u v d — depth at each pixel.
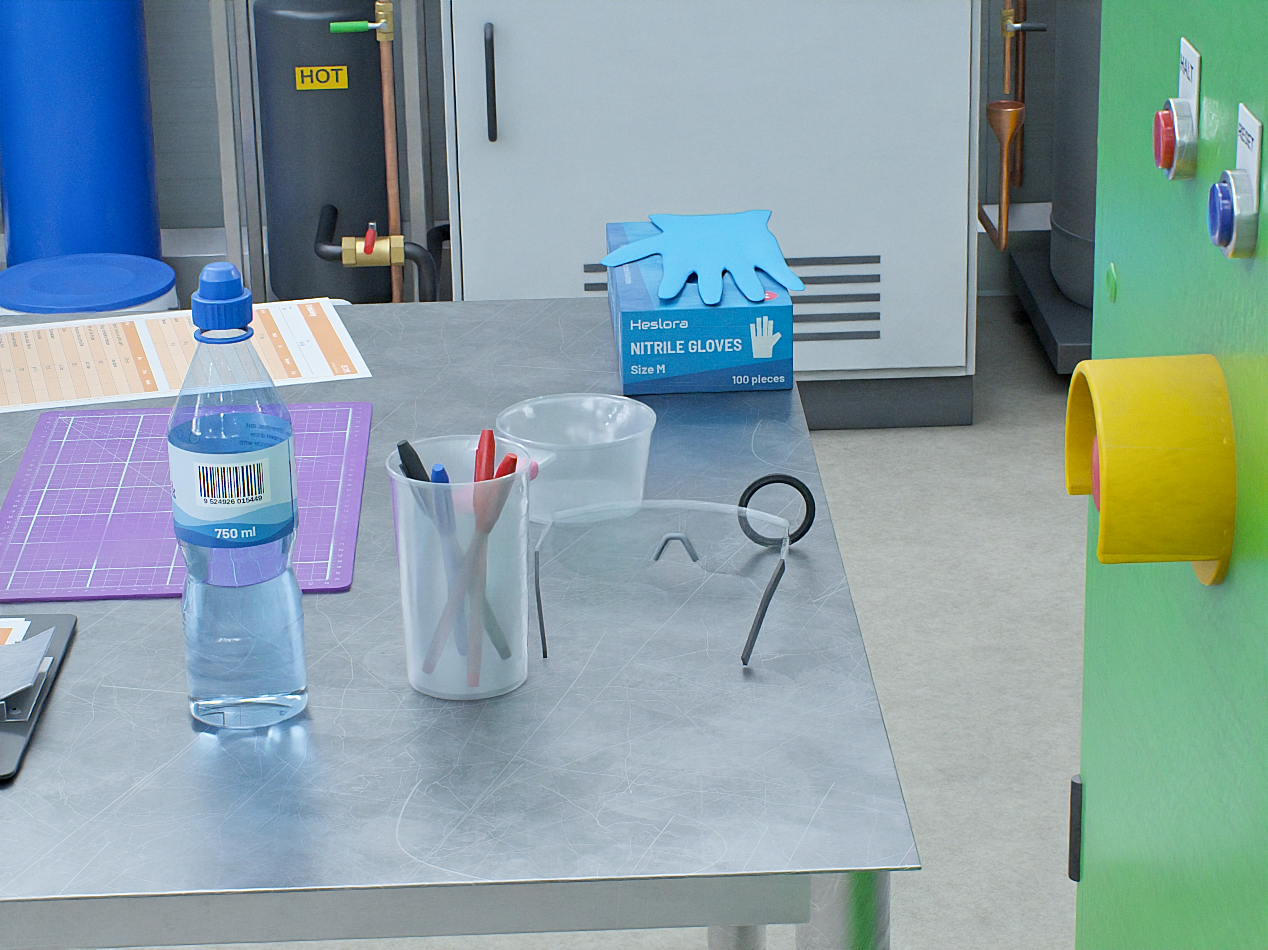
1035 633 4.322
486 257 4.943
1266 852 1.088
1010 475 4.889
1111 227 1.345
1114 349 1.347
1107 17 1.344
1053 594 4.448
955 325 5.006
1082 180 5.286
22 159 5.325
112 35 5.272
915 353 5.019
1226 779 1.149
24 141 5.311
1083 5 5.196
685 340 2.371
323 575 2.058
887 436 5.064
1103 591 1.393
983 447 5.007
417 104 5.061
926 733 4.035
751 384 2.385
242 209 5.704
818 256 4.960
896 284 4.980
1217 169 1.132
